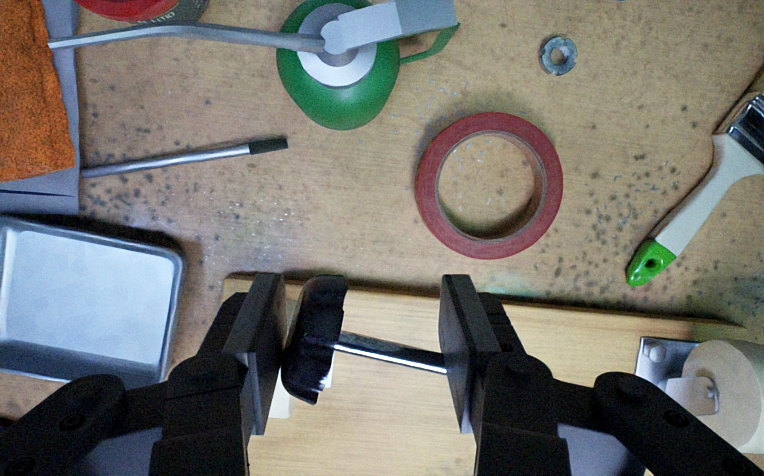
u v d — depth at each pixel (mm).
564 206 378
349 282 377
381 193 369
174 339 366
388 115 361
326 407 366
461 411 106
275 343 120
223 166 360
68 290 363
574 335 369
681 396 346
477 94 363
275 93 355
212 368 88
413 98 361
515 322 365
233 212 365
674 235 371
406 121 363
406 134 364
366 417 369
